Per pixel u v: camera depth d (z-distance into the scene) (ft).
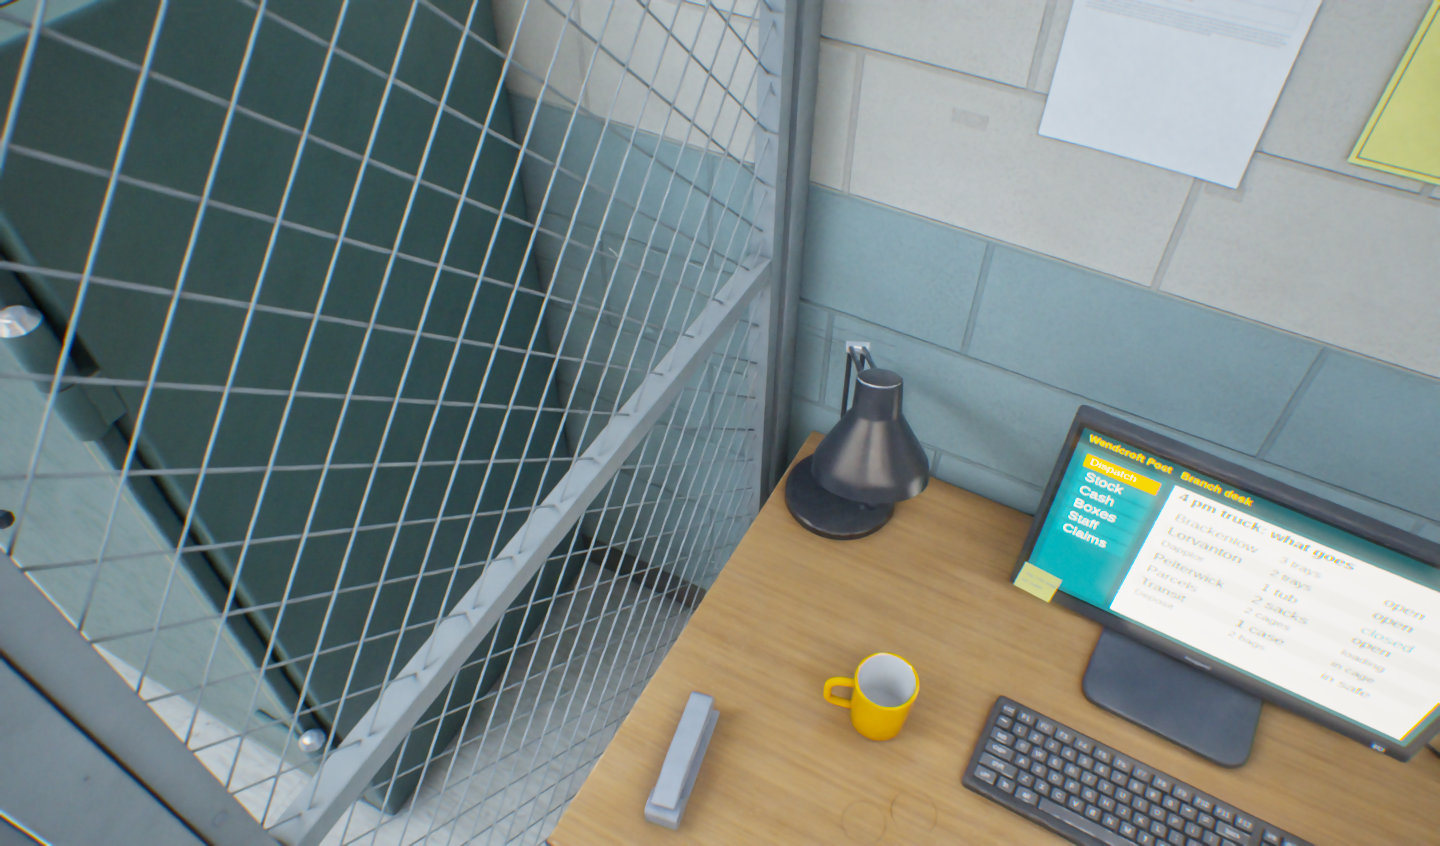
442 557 5.715
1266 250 3.512
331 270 2.026
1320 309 3.562
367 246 2.107
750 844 3.883
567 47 4.411
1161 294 3.830
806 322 4.856
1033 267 4.028
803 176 4.171
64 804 1.800
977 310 4.310
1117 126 3.459
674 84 4.269
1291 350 3.724
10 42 2.705
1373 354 3.578
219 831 2.283
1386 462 3.846
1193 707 4.242
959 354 4.527
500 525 3.066
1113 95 3.393
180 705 6.814
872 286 4.503
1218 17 3.076
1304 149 3.224
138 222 3.234
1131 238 3.734
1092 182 3.658
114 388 3.387
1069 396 4.384
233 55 3.325
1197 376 3.999
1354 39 2.948
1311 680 3.768
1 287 3.034
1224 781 4.076
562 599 7.447
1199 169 3.420
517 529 6.424
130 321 3.340
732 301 4.099
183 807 2.141
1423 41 2.859
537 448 6.272
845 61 3.809
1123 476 3.670
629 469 6.537
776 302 4.550
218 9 3.214
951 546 4.860
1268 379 3.853
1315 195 3.305
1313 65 3.047
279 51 3.483
